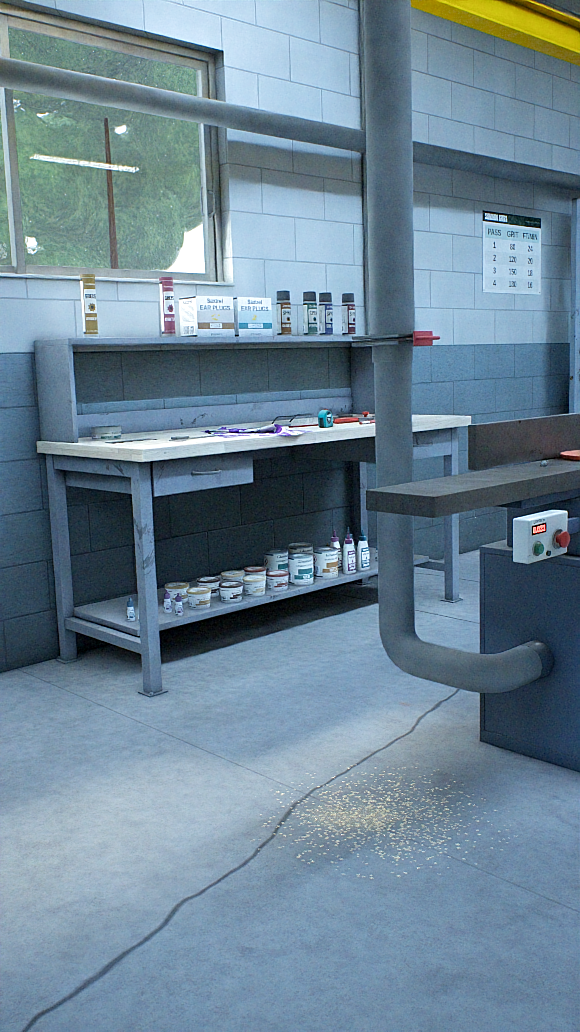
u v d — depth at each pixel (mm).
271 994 1764
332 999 1744
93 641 3993
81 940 1951
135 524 3330
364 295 4916
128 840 2360
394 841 2311
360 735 2974
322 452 4416
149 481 3309
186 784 2666
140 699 3365
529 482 2408
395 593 2721
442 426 4291
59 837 2386
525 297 5895
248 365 4430
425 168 5149
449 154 5043
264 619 4368
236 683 3501
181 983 1804
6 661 3730
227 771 2743
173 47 4069
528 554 2347
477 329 5592
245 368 4419
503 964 1828
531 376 6018
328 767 2747
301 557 4092
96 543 3959
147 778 2714
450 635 4016
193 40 4058
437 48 5127
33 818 2493
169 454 3283
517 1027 1654
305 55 4494
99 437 3660
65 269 3830
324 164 4641
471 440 2607
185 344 4073
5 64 3354
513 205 5723
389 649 2752
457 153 5092
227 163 4247
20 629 3758
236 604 3824
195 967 1851
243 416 4416
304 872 2184
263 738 2977
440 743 2891
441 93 5182
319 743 2923
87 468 3522
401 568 2710
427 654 2666
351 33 4683
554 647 2663
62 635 3815
